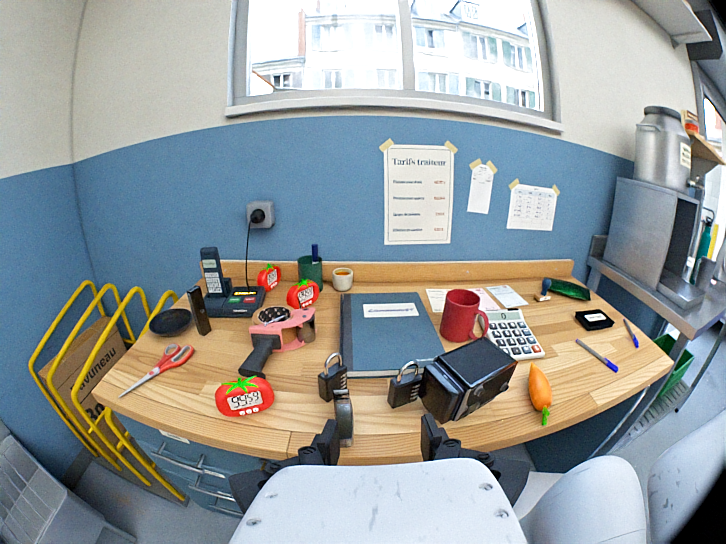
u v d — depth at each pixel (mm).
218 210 838
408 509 60
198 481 431
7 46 260
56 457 472
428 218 802
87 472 591
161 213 855
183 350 522
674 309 339
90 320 926
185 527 541
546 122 642
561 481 106
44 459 404
